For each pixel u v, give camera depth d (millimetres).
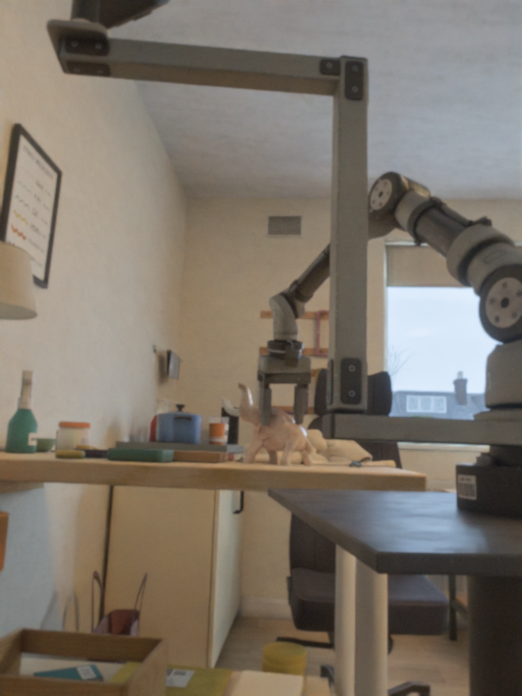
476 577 568
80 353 1925
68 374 1832
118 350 2313
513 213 3384
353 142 586
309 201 3487
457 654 2621
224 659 2452
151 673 1115
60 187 1687
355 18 2029
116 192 2244
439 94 2439
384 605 913
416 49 2173
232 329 3381
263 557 3144
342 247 566
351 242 568
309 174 3187
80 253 1905
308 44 2168
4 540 737
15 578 1523
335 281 562
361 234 570
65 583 1848
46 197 1622
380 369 3279
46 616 1715
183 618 2118
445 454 3172
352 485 906
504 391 586
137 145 2501
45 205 1618
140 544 2175
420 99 2478
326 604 1655
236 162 3083
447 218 748
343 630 1442
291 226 3456
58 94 1712
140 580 2152
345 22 2050
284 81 604
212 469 926
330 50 2196
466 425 545
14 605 1522
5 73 1414
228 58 594
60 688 996
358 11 1997
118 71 597
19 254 1120
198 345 3378
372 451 2178
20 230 1487
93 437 2062
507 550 335
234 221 3498
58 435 1534
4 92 1412
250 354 3347
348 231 569
